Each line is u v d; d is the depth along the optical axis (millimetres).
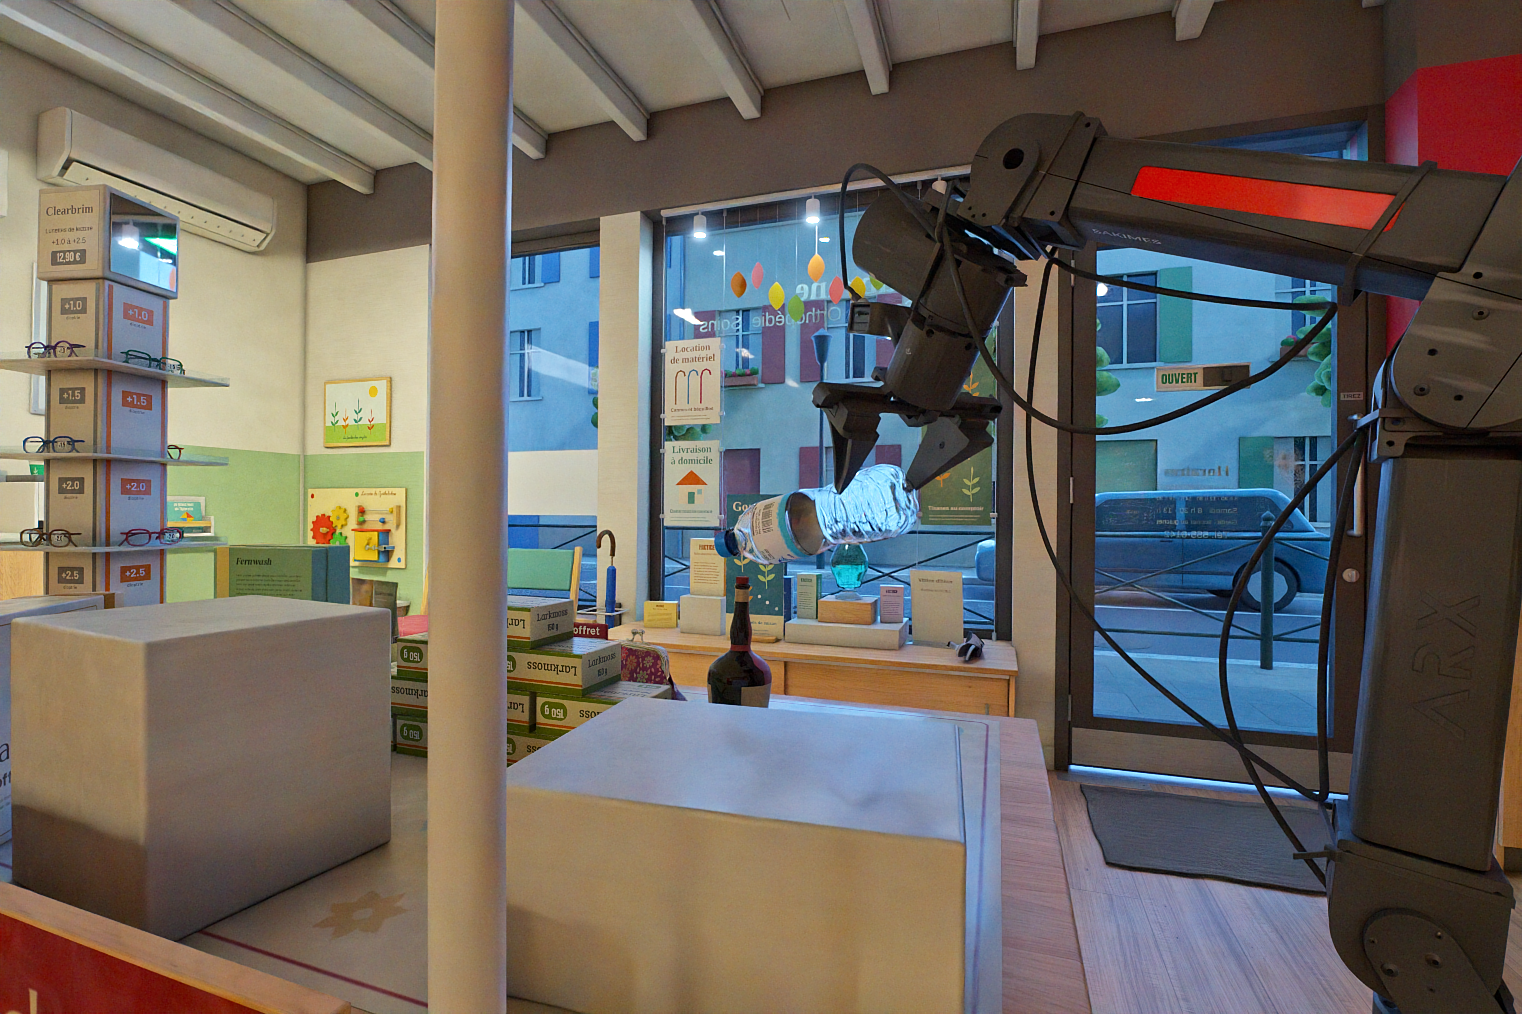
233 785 375
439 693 124
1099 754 2636
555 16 2586
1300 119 2419
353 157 3695
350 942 354
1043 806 530
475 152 124
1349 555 2378
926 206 473
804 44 2781
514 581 3354
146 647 339
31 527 2626
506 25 128
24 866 396
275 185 3831
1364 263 326
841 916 275
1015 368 2737
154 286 1547
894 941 270
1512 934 1608
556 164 3445
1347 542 2380
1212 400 374
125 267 1479
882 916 271
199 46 2788
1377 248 321
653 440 3407
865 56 2669
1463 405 291
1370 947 310
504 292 129
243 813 380
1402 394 304
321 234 3973
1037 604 2708
